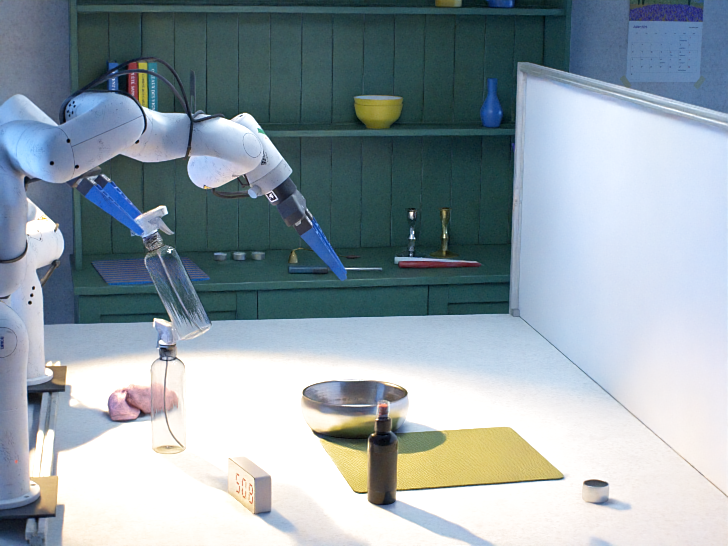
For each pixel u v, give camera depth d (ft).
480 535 7.847
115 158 14.337
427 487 8.520
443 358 11.318
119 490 8.413
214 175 8.369
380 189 14.957
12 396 7.720
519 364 11.184
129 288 13.141
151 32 14.172
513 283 12.673
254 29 14.374
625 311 10.099
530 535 7.857
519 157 12.476
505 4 14.315
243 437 9.383
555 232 11.639
